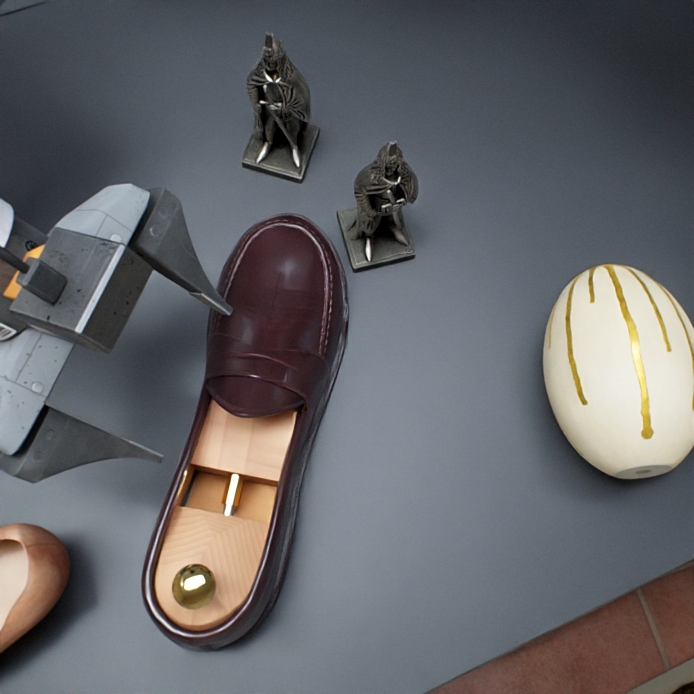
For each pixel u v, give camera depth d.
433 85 0.621
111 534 0.500
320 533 0.507
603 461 0.468
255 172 0.587
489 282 0.570
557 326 0.493
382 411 0.535
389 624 0.492
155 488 0.510
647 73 0.636
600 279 0.489
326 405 0.534
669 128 0.620
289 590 0.495
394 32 0.634
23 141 0.585
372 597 0.497
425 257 0.573
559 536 0.515
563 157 0.606
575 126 0.616
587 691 1.141
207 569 0.389
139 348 0.539
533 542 0.513
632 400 0.446
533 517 0.518
